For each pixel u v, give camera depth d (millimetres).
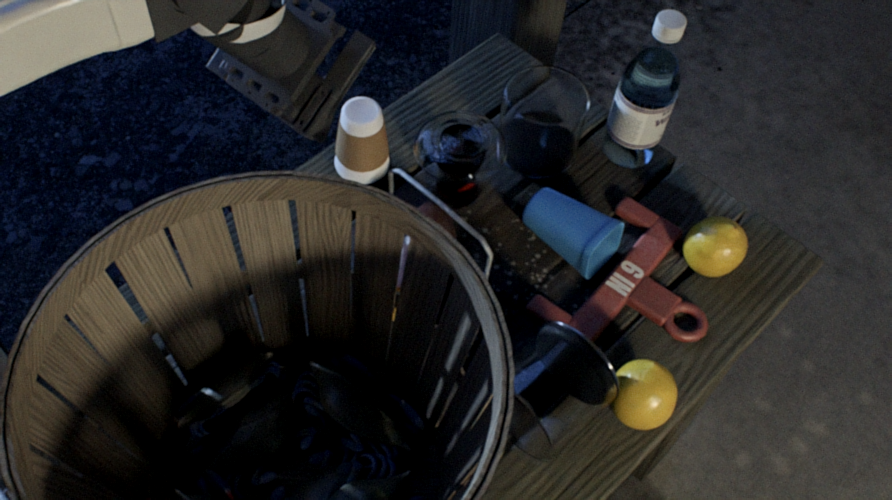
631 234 991
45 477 617
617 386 805
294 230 979
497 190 1021
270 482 808
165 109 1823
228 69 723
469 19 1426
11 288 1568
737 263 921
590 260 964
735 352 910
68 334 677
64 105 1820
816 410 1484
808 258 980
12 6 498
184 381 871
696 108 1874
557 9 1422
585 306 917
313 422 843
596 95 1886
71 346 682
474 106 1095
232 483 794
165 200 700
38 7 502
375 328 837
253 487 805
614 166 1047
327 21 705
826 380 1517
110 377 737
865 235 1697
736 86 1915
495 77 1125
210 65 754
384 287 787
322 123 776
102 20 531
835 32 2025
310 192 726
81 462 687
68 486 648
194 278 774
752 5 2069
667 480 1407
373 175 996
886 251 1677
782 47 1991
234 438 798
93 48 542
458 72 1128
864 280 1637
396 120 1077
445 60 1932
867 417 1480
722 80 1924
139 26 546
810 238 1689
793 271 970
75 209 1671
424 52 1944
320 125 775
